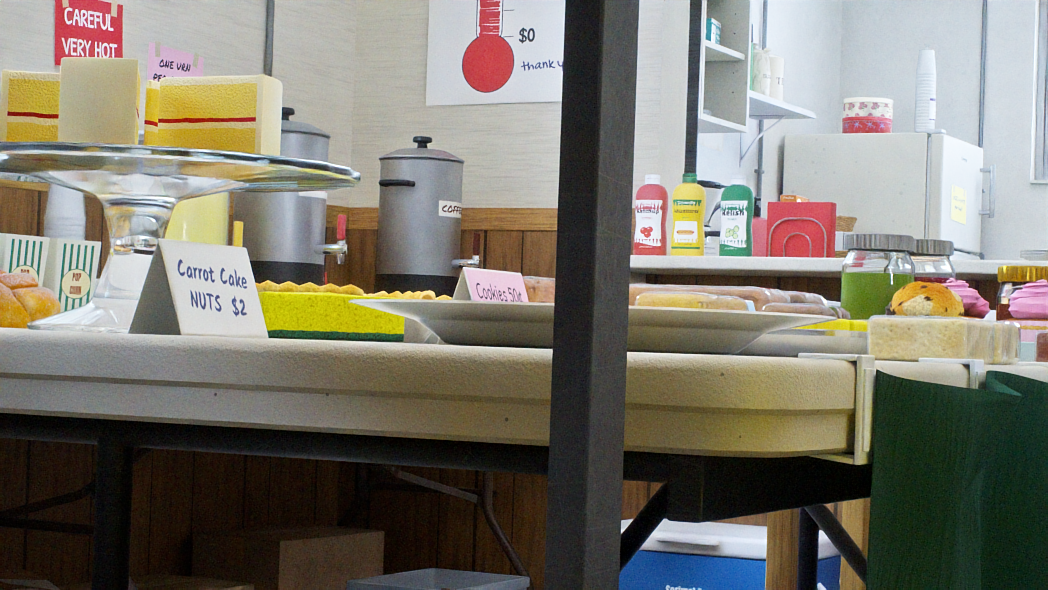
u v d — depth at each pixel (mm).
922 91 8129
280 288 1536
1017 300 1885
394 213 4861
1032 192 8235
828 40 8485
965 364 1204
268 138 1325
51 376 1105
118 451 1371
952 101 8396
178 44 4672
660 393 944
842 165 7871
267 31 4955
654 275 4917
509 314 1062
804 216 4590
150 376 1074
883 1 8543
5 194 4179
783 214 4610
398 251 4852
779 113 7545
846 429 1012
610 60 795
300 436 1303
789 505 1075
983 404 1099
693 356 941
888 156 7790
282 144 4333
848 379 1003
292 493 5111
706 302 1718
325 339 1400
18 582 4004
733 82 6842
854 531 3192
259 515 4989
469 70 5163
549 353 973
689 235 4687
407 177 4850
